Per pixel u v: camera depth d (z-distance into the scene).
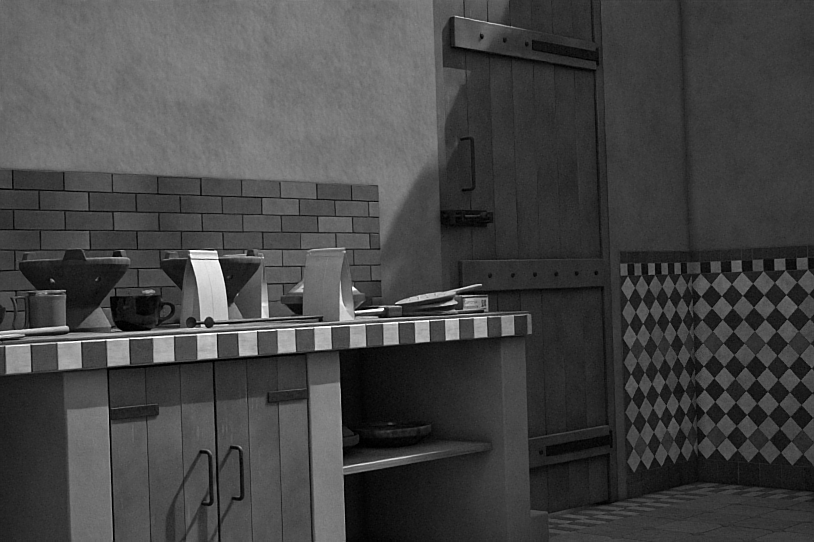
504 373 3.787
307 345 3.211
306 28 4.085
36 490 2.836
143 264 3.609
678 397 5.529
